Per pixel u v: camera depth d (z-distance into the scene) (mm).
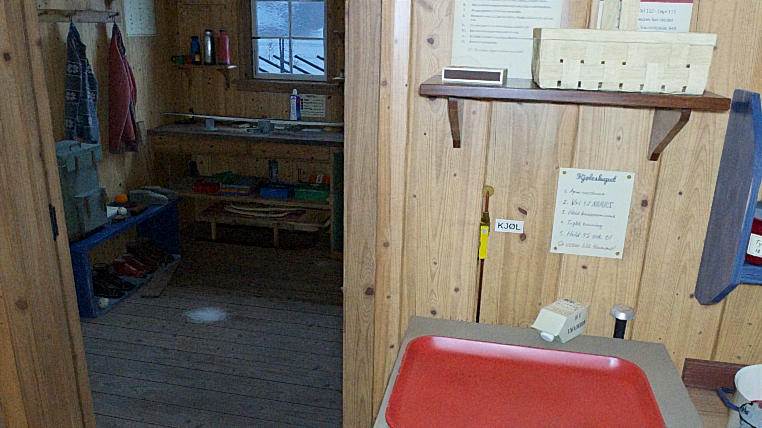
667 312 1296
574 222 1274
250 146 4168
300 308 3530
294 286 3823
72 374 1853
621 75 987
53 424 1784
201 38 4564
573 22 1168
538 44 1043
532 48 1194
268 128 4171
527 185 1279
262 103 4617
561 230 1285
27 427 1809
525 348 1127
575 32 976
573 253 1295
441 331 1237
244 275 3969
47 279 1704
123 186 4078
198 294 3677
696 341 1301
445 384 1050
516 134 1252
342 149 4034
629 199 1237
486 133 1270
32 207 1635
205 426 2477
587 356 1105
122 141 3892
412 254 1380
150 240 4233
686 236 1241
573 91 997
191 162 4662
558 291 1334
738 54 1122
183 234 4699
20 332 1679
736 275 1075
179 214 4750
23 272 1633
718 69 1137
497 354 1133
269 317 3413
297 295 3698
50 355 1750
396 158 1322
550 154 1250
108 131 3861
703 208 1217
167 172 4523
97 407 2576
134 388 2719
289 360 2983
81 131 3526
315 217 4806
